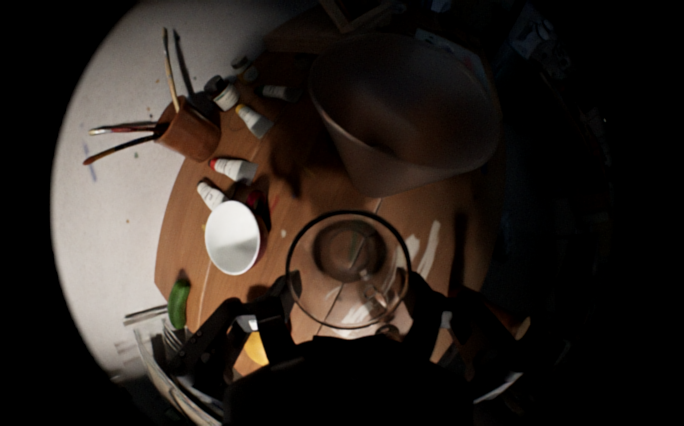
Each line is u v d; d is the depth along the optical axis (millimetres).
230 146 272
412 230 216
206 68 220
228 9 142
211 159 250
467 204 211
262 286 225
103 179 92
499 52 687
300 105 268
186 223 259
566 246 620
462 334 53
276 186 246
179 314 197
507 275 803
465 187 215
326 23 250
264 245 194
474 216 206
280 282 97
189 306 231
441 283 198
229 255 214
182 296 206
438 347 177
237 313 65
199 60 190
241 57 229
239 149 267
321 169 243
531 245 790
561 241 667
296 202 239
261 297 76
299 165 248
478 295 136
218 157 271
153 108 157
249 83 289
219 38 191
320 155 247
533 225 813
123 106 87
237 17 180
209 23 138
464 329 55
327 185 238
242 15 185
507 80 618
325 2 159
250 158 261
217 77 218
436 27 297
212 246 195
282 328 52
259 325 52
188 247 250
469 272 194
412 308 80
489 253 193
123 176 142
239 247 231
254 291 224
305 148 251
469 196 212
